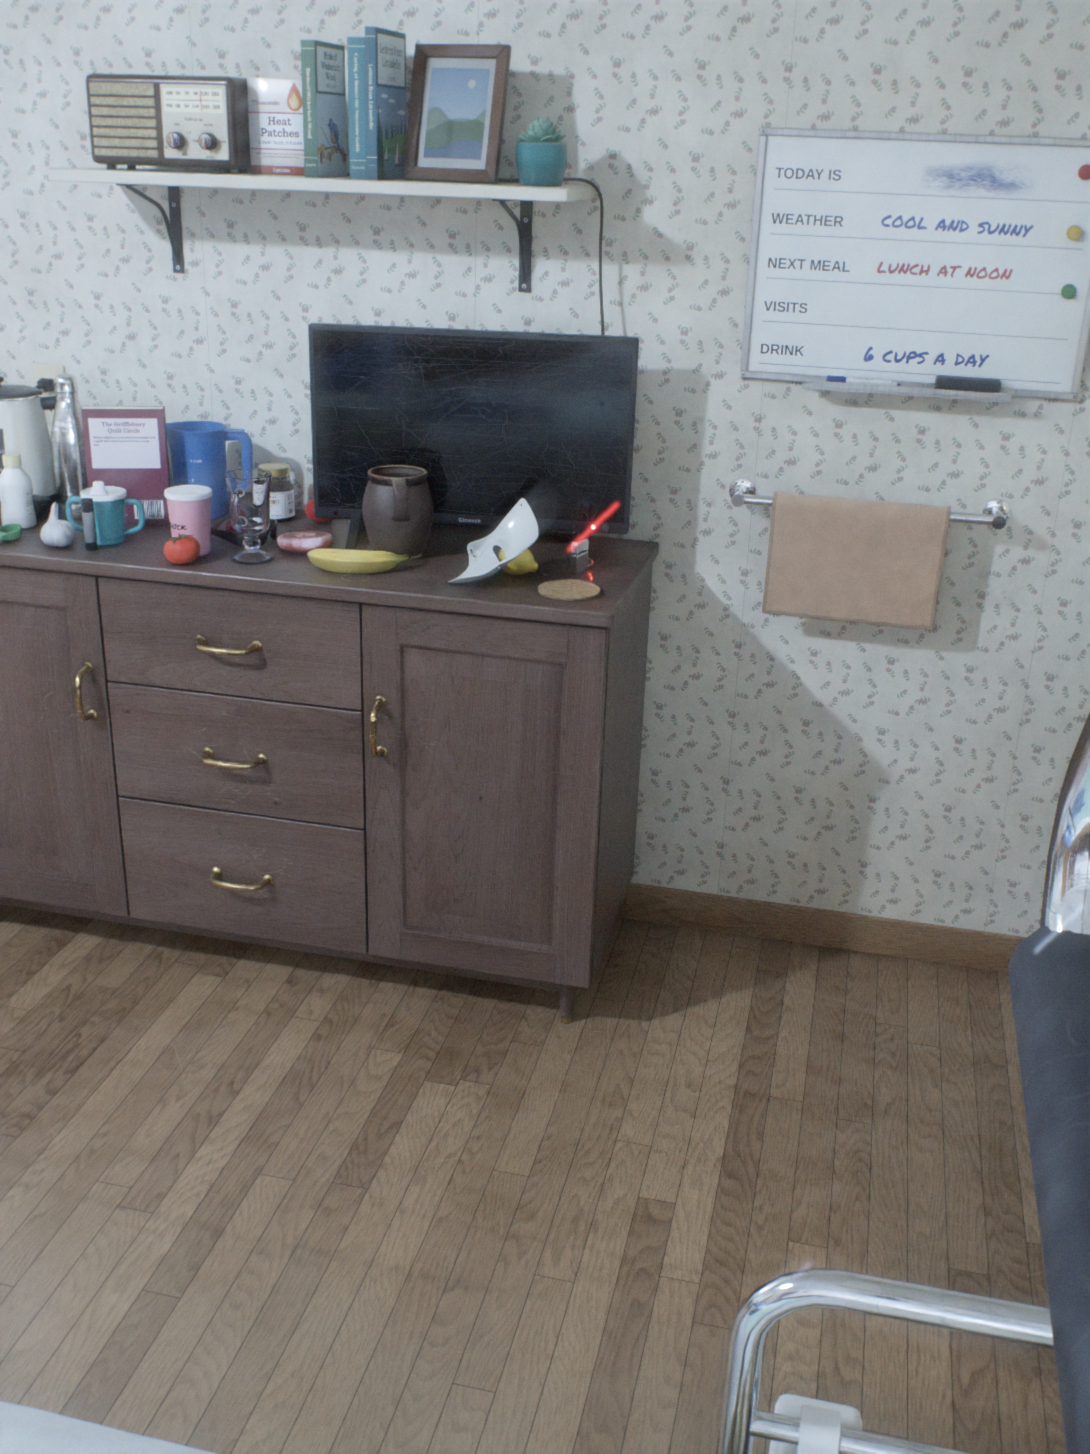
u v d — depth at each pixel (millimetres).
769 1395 1807
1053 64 2179
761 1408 1788
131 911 2623
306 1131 2258
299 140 2365
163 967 2684
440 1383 1808
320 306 2585
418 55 2293
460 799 2376
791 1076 2433
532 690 2272
